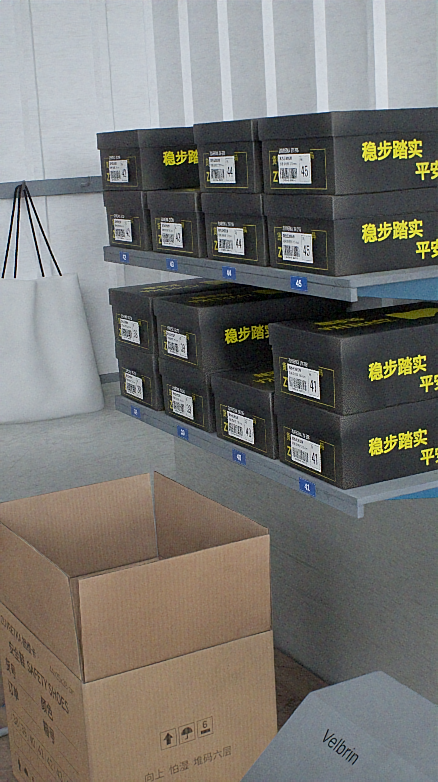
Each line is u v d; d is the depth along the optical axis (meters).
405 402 1.786
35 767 2.080
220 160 1.941
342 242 1.690
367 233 1.708
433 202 1.749
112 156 2.347
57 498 2.192
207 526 2.098
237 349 2.153
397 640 2.313
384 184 1.700
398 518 2.247
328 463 1.792
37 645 1.948
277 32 2.408
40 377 2.846
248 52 2.526
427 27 1.979
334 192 1.663
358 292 1.760
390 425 1.780
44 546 2.190
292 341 1.821
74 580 2.227
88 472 3.044
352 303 2.311
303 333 1.789
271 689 1.956
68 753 1.891
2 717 2.462
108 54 2.887
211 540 2.091
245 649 1.917
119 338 2.470
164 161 2.268
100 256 2.980
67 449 3.005
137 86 2.953
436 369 1.806
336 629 2.522
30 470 2.965
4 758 2.292
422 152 1.725
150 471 3.130
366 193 1.692
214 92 2.691
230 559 1.860
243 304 2.139
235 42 2.570
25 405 2.844
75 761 1.864
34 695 2.015
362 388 1.741
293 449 1.876
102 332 3.017
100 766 1.815
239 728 1.936
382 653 2.370
